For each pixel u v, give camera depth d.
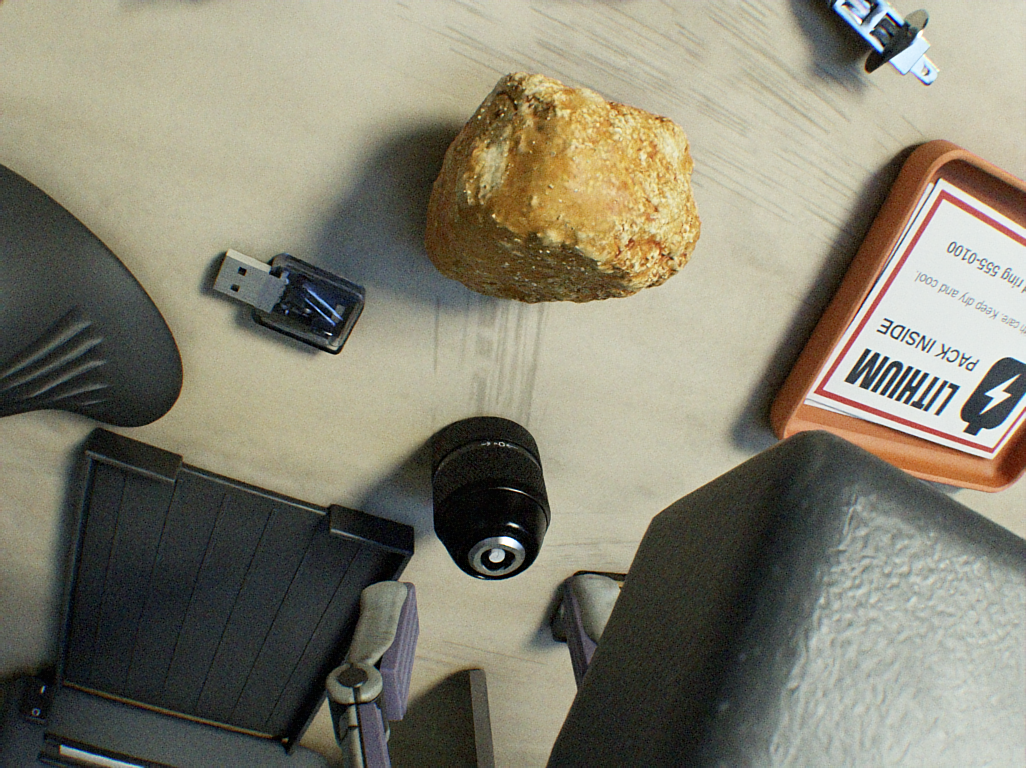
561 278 0.184
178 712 0.349
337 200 0.213
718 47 0.199
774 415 0.267
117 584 0.286
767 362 0.264
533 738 0.391
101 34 0.176
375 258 0.225
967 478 0.297
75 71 0.180
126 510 0.264
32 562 0.280
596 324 0.247
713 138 0.215
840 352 0.258
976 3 0.195
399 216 0.218
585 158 0.156
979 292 0.248
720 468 0.290
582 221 0.159
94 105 0.187
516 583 0.314
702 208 0.227
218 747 0.339
